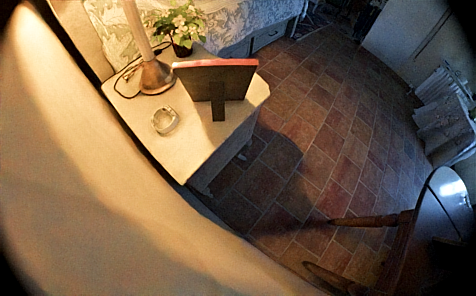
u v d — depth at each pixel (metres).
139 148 0.494
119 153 0.215
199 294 0.074
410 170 1.056
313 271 0.610
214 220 0.534
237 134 0.517
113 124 0.364
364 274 0.697
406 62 1.389
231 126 0.394
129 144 0.369
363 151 1.116
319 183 0.993
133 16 0.244
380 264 0.713
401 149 1.155
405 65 1.430
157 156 0.352
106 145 0.181
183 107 0.413
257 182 0.984
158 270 0.070
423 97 1.355
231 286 0.116
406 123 1.325
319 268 0.592
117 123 0.455
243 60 0.241
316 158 1.071
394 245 0.320
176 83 0.451
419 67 1.253
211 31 0.780
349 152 1.105
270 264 0.464
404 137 1.228
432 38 0.831
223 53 1.146
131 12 0.234
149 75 0.392
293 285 0.319
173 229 0.153
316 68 1.520
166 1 0.530
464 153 0.687
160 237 0.112
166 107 0.363
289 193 0.961
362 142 1.155
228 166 1.020
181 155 0.356
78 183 0.069
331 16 2.528
